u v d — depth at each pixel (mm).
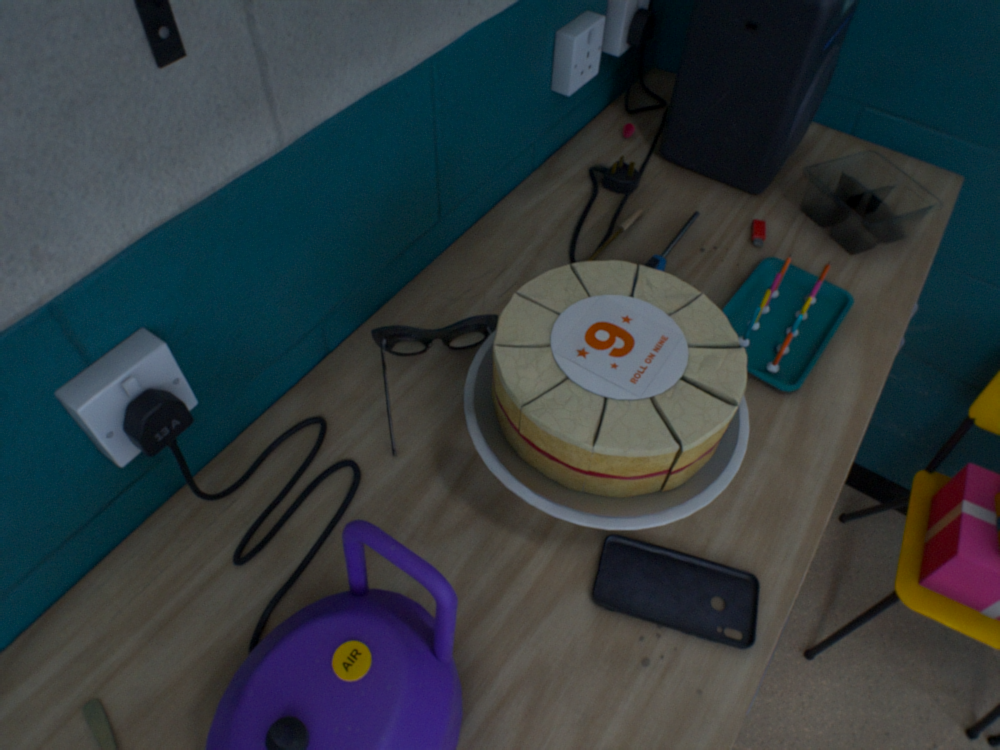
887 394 1453
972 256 1161
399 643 462
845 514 1618
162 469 665
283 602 625
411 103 727
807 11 809
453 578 644
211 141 537
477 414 637
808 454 739
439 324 846
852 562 1569
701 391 566
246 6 505
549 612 626
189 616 614
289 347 747
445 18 707
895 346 841
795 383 783
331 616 471
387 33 646
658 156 1083
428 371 799
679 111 995
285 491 690
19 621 595
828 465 731
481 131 873
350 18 598
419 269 905
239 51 519
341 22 591
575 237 944
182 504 684
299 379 791
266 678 444
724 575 649
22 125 412
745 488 711
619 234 961
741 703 579
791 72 867
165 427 562
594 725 566
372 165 721
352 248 760
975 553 1076
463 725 564
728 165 1006
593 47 957
